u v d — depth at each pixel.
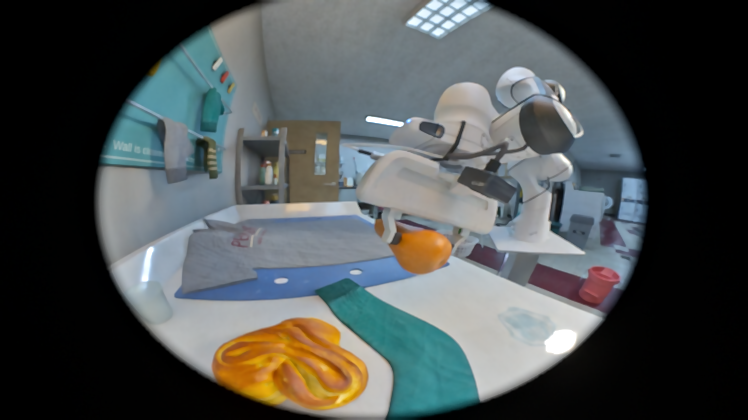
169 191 0.337
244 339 0.105
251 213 0.827
